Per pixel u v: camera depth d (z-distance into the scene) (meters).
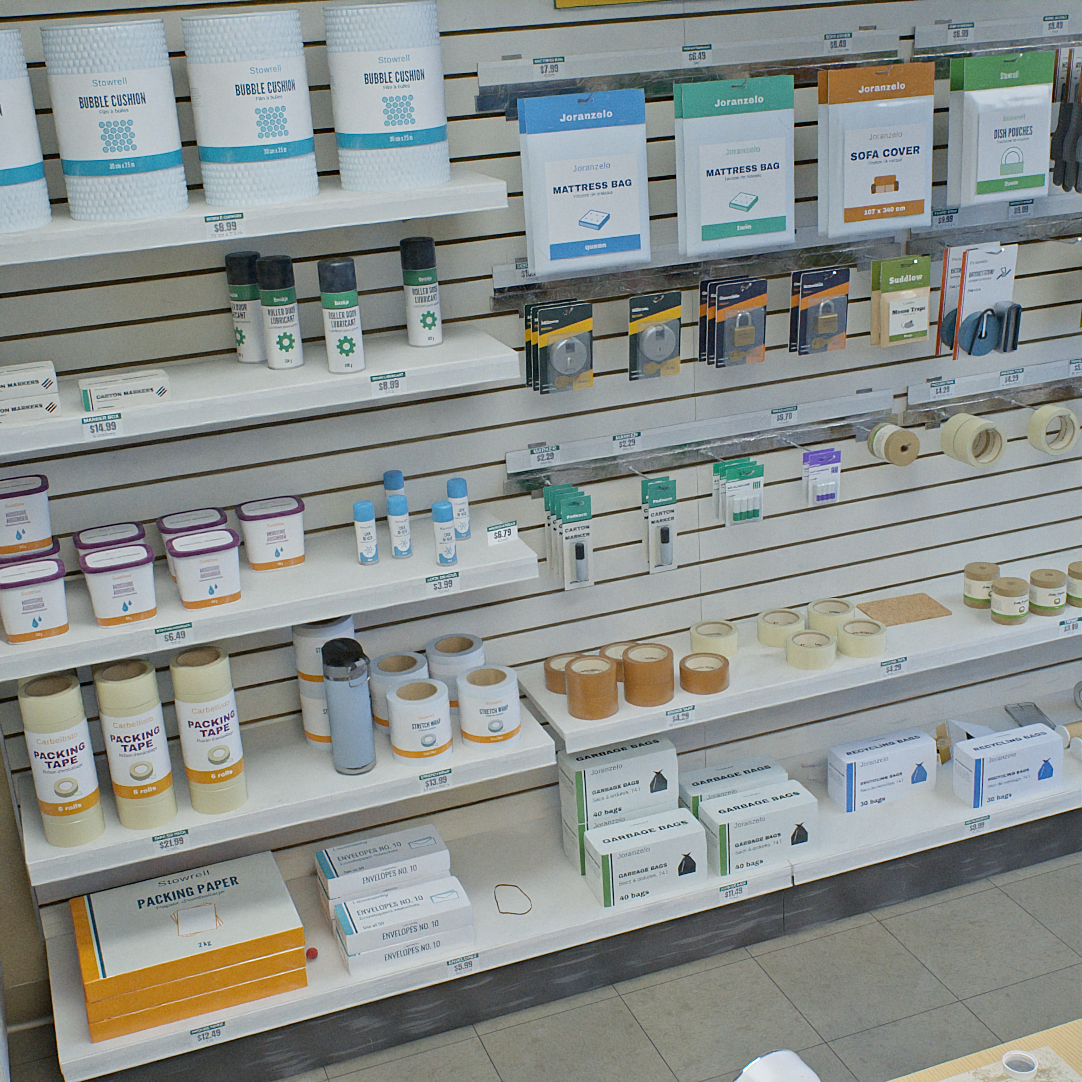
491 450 3.169
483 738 3.002
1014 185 3.180
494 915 3.139
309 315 2.952
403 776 2.939
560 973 3.172
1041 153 3.180
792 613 3.436
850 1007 3.113
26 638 2.662
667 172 3.119
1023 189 3.193
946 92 3.285
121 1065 2.832
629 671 3.140
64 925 3.157
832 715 3.686
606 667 3.148
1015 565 3.743
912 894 3.448
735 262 3.229
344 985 2.952
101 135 2.492
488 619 3.285
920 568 3.645
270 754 3.054
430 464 3.131
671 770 3.250
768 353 3.326
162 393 2.635
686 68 3.062
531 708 3.389
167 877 3.099
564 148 2.832
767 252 3.238
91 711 3.039
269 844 3.265
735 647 3.358
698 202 2.956
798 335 3.147
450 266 3.020
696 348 3.262
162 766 2.795
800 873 3.259
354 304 2.715
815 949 3.300
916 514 3.593
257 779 2.961
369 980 2.966
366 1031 3.049
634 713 3.126
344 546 3.030
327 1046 3.027
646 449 3.279
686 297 3.218
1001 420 3.597
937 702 3.788
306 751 3.056
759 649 3.378
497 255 3.047
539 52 2.953
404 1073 3.006
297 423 3.008
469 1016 3.125
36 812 2.892
